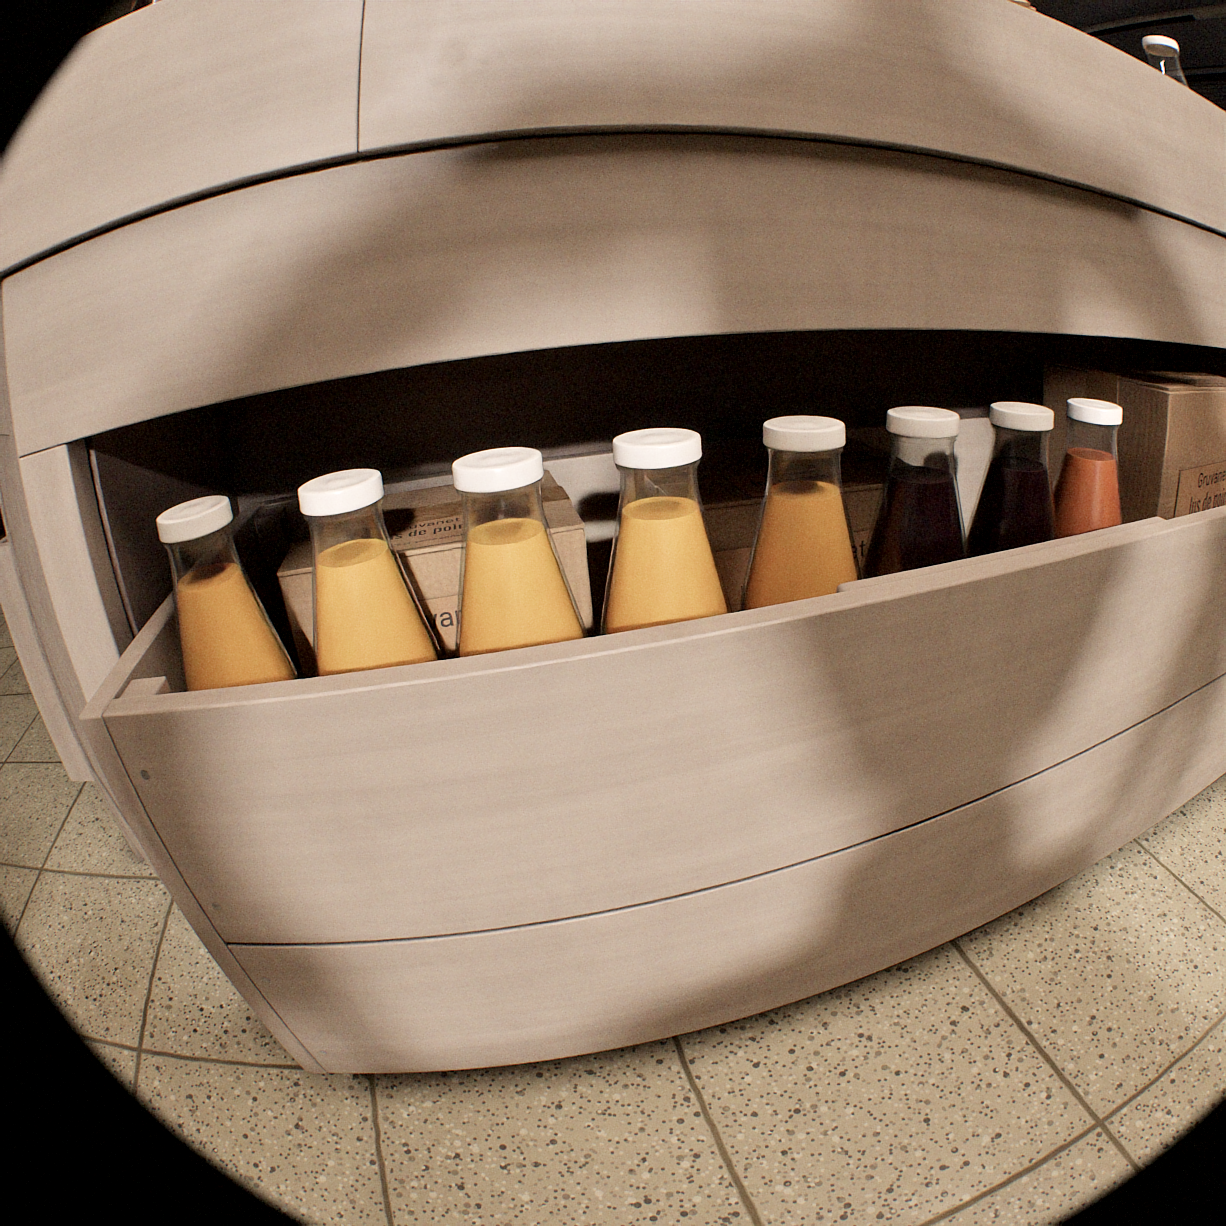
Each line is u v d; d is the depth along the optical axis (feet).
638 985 1.440
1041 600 1.396
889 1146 1.310
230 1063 1.418
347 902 1.151
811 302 1.393
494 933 1.270
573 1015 1.426
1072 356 2.947
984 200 1.424
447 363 2.228
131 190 0.881
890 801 1.450
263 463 2.131
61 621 1.103
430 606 1.693
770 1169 1.294
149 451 1.433
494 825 1.182
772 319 1.382
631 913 1.346
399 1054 1.341
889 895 1.581
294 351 1.137
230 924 1.093
